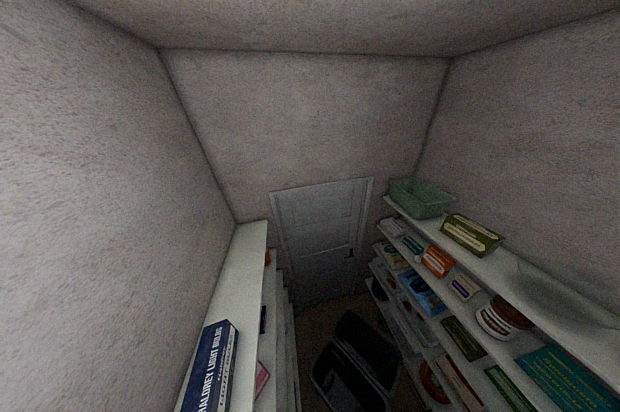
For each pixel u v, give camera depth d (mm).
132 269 366
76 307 268
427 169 1165
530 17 486
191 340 504
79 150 307
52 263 250
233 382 443
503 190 771
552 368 566
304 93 781
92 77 351
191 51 606
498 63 715
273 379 655
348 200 1334
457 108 906
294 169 977
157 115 524
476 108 821
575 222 588
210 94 686
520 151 694
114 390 298
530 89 639
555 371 560
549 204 641
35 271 233
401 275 1307
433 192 1105
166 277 452
